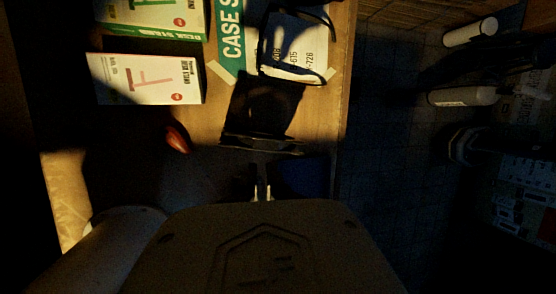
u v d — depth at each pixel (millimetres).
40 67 250
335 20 354
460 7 1242
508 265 2485
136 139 298
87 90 269
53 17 245
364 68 1428
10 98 904
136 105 284
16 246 1023
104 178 296
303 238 77
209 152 334
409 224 1931
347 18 360
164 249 71
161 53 286
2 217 982
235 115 335
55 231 1061
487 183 1876
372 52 1421
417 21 1349
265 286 58
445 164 1911
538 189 1565
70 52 256
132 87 251
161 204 328
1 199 967
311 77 361
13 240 1014
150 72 253
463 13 1266
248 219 86
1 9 840
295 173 389
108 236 248
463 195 2101
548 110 1505
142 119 295
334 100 386
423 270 2159
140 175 310
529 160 1608
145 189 316
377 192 1715
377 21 1355
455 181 2011
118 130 289
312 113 377
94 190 295
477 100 997
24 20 238
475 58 1743
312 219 88
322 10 343
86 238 247
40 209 1022
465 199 2088
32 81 251
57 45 251
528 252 2856
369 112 1519
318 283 60
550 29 1334
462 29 1448
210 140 331
